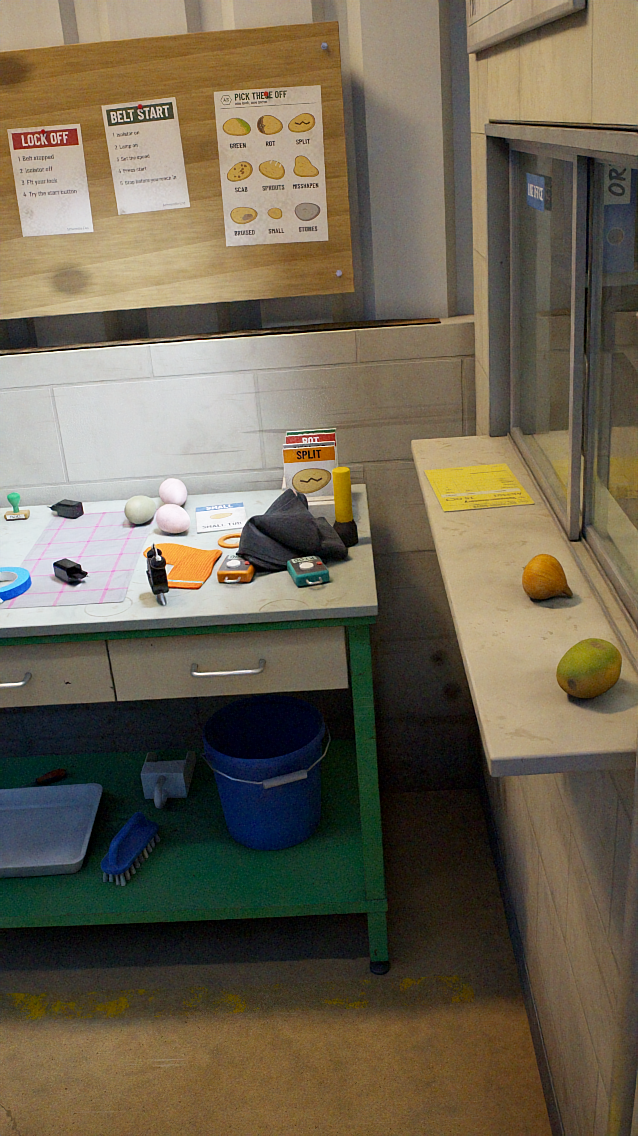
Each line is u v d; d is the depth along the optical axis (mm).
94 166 2061
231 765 2099
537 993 1868
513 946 2141
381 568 2428
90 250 2128
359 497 2241
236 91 2002
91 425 2293
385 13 2008
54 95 2007
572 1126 1572
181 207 2092
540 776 1708
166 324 2261
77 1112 1860
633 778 1102
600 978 1320
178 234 2114
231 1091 1883
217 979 2141
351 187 2169
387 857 2458
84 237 2117
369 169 2128
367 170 2131
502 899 2287
